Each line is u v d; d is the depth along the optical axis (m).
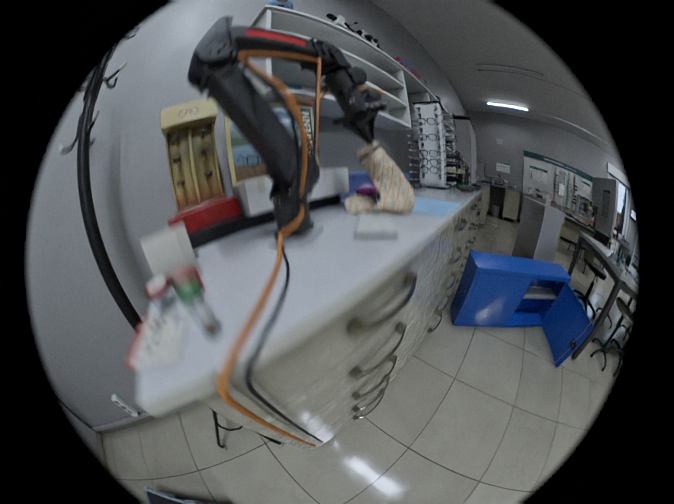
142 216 0.362
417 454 0.393
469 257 0.879
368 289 0.196
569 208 1.436
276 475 0.350
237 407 0.098
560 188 1.599
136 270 0.382
